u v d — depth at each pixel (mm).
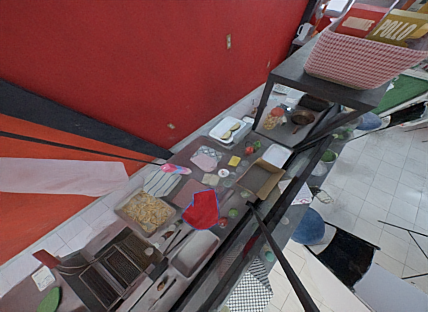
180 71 1024
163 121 1297
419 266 1238
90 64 650
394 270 1226
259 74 1989
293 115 907
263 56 1697
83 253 623
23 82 551
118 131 943
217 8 872
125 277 606
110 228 670
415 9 361
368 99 347
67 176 214
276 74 400
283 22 1470
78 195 1232
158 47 800
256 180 709
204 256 546
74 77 644
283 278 1206
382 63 279
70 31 539
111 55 679
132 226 590
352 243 630
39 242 1329
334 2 1501
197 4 778
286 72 404
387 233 1362
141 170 1663
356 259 570
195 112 1560
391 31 249
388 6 543
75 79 652
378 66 287
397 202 1499
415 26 231
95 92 747
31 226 1118
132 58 750
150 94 990
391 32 250
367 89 365
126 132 1070
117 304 552
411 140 1878
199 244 578
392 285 742
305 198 587
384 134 1929
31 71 545
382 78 304
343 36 274
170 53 874
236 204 654
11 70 511
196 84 1242
